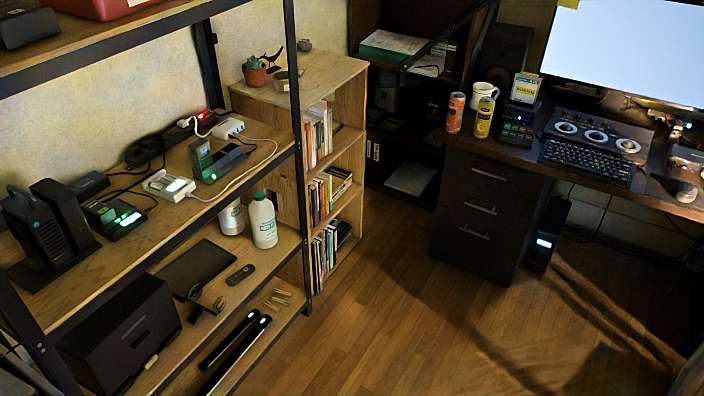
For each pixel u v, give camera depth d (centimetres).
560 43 187.2
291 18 128.7
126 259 110.4
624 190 159.5
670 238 232.6
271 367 188.9
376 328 203.6
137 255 111.5
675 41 167.3
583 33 181.0
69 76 120.6
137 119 142.5
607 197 239.9
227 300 155.4
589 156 168.9
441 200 210.9
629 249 242.4
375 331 202.5
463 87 191.2
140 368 134.9
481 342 198.8
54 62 79.3
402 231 250.7
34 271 105.7
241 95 167.0
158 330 135.6
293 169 174.1
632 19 170.4
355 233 244.6
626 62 178.8
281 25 185.4
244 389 181.6
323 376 186.1
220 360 177.6
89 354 114.7
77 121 126.4
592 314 210.7
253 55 164.1
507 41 189.0
